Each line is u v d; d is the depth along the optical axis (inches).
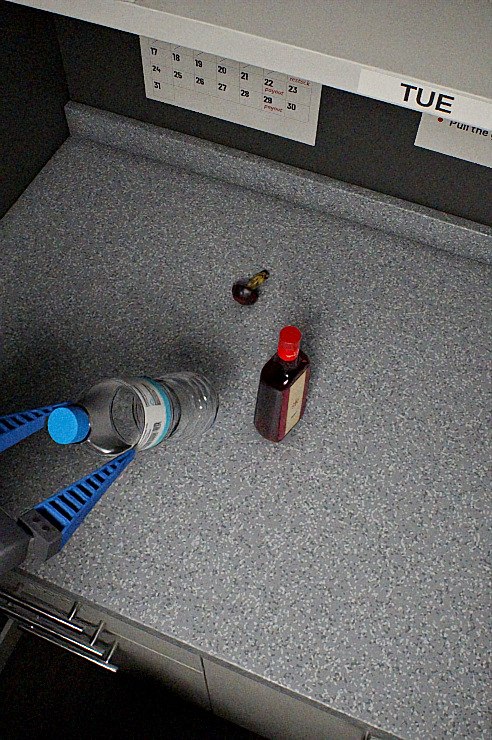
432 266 37.20
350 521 29.93
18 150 38.00
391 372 33.78
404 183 36.30
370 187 37.41
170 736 57.45
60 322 35.01
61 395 32.88
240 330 34.91
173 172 40.52
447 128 32.49
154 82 37.16
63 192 39.60
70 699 58.78
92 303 35.63
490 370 33.92
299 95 34.27
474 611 28.04
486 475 31.09
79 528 29.60
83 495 19.35
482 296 36.22
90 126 40.83
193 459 31.31
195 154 39.34
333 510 30.17
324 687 26.52
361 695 26.39
